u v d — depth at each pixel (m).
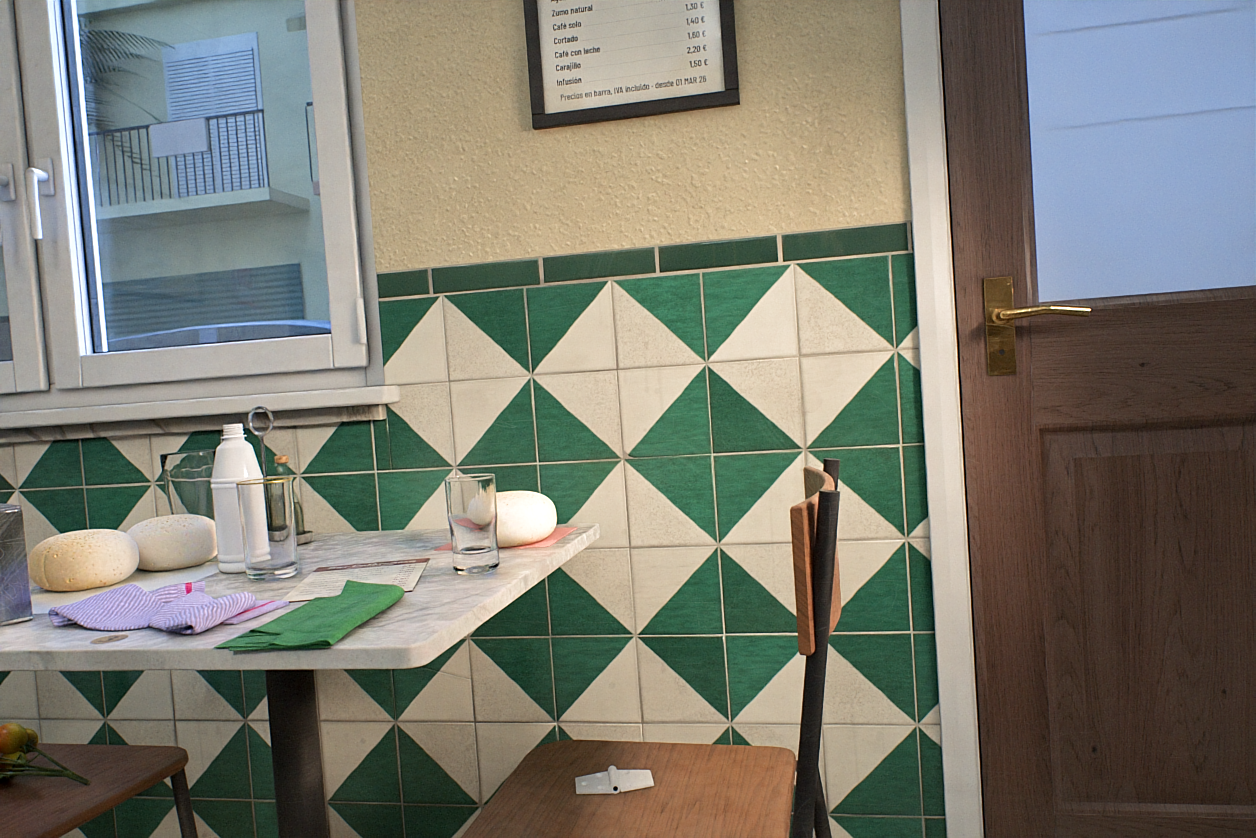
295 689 1.286
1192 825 1.513
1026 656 1.549
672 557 1.656
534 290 1.679
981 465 1.547
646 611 1.670
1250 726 1.492
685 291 1.627
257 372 1.811
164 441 1.844
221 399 1.747
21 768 1.392
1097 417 1.509
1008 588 1.549
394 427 1.747
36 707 1.936
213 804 1.865
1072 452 1.524
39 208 1.886
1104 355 1.502
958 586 1.551
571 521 1.689
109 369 1.874
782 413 1.605
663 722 1.676
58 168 1.873
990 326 1.528
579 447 1.679
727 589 1.640
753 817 1.147
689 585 1.653
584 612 1.693
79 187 1.907
